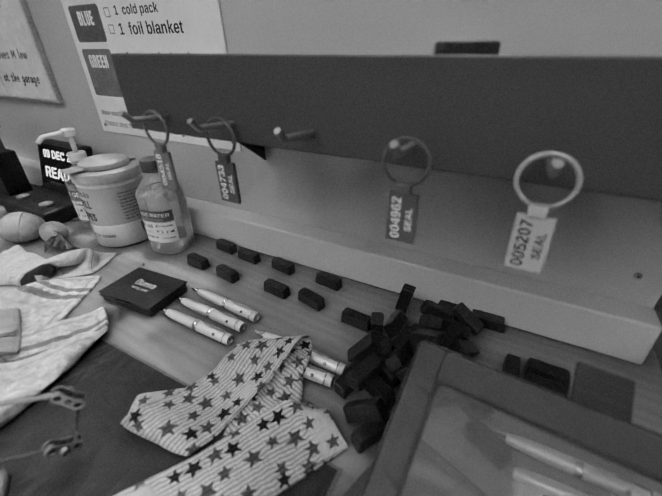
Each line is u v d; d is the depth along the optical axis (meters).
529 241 0.230
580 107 0.203
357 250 0.541
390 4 0.408
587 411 0.210
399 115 0.253
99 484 0.305
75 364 0.421
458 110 0.234
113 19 0.613
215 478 0.303
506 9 0.361
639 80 0.186
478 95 0.224
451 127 0.240
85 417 0.360
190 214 0.696
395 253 0.530
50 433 0.345
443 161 0.253
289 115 0.296
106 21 0.623
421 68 0.233
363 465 0.319
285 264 0.585
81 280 0.568
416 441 0.226
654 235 0.387
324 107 0.278
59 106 0.815
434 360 0.249
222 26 0.520
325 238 0.573
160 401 0.356
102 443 0.336
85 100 0.759
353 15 0.432
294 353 0.412
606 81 0.193
